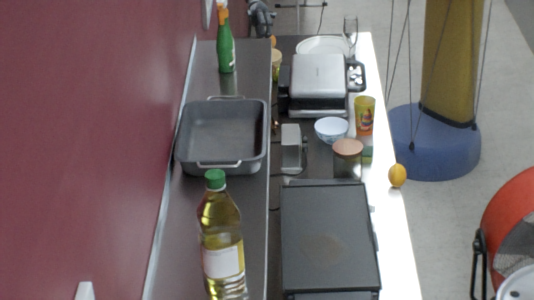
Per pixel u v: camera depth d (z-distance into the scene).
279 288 2.474
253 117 2.326
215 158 2.187
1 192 0.939
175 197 2.057
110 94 1.500
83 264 1.282
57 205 1.154
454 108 4.525
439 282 3.838
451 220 4.205
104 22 1.469
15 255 0.979
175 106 2.291
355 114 3.114
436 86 4.562
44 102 1.108
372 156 2.973
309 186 2.765
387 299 2.417
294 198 2.715
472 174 4.521
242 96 2.329
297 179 2.811
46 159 1.110
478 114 5.023
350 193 2.725
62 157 1.185
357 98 3.126
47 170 1.113
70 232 1.215
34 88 1.067
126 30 1.657
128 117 1.653
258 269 1.827
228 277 1.718
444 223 4.187
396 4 6.378
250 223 1.960
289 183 2.795
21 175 1.008
